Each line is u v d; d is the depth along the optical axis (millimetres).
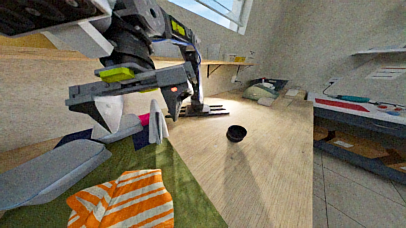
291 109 655
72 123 403
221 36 653
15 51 171
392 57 758
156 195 203
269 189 226
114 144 346
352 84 953
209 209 193
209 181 241
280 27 1129
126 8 98
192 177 248
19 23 57
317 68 1071
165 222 175
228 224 175
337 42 903
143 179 230
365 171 890
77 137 387
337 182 804
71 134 404
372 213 634
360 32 803
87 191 207
